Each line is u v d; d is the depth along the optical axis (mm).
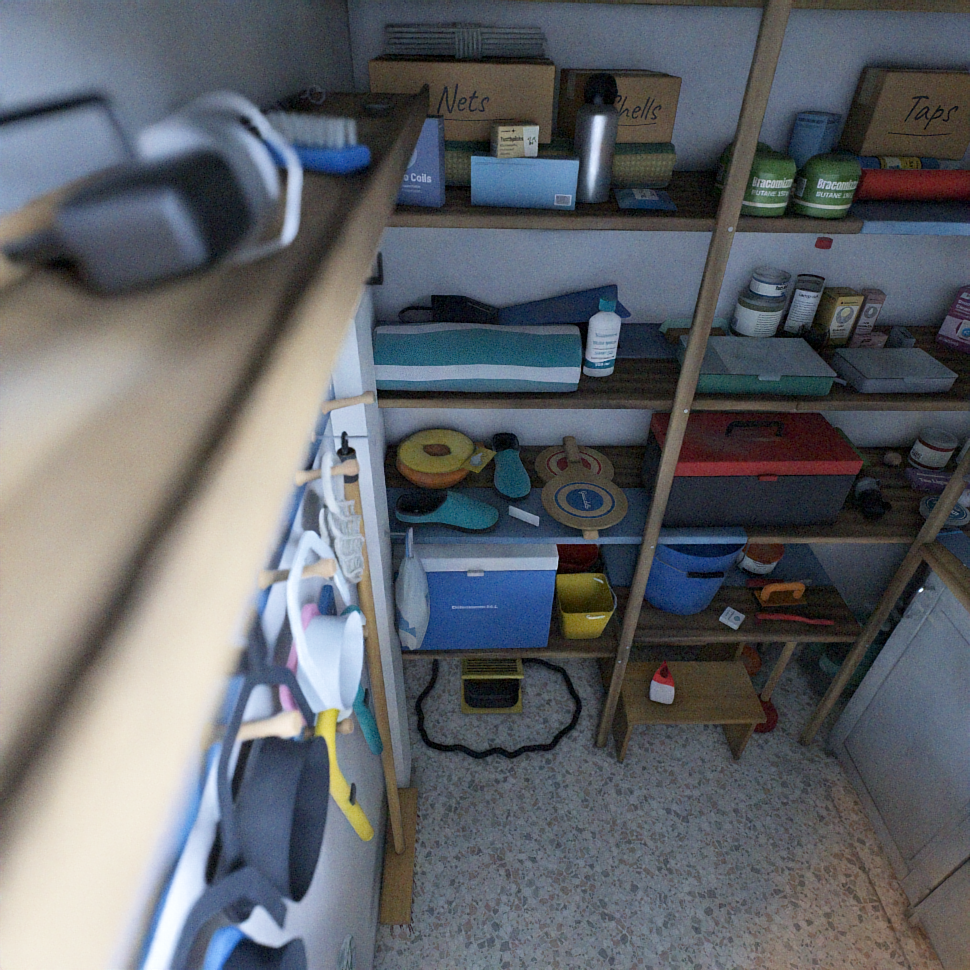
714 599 1782
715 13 1173
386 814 1745
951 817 1426
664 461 1294
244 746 618
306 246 311
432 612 1604
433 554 1503
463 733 1979
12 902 73
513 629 1657
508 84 1043
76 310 242
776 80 1240
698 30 1188
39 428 175
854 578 2105
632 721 1762
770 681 1930
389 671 1418
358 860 1285
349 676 717
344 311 264
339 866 1090
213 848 542
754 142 942
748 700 1820
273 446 166
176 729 111
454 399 1219
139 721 98
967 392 1283
